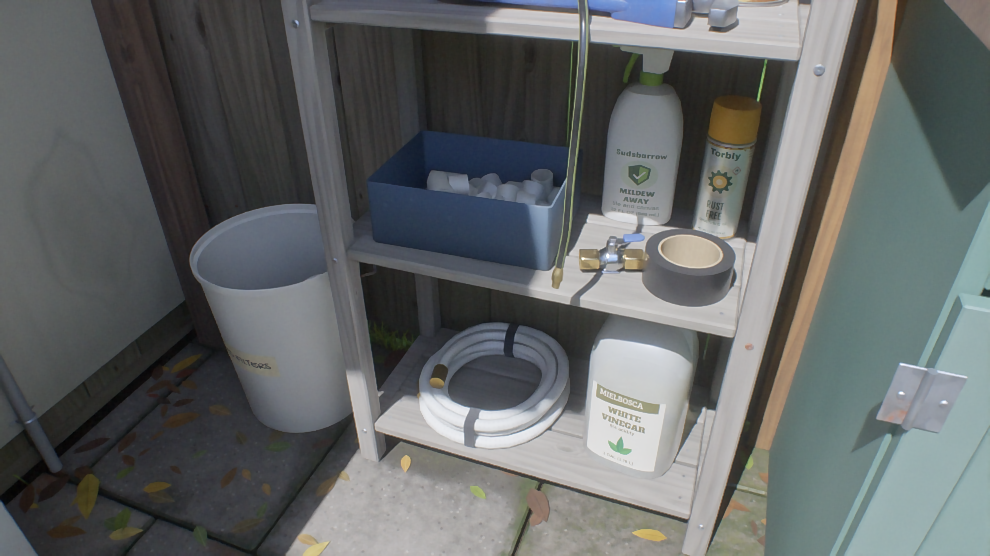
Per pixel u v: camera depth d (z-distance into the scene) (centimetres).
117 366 134.0
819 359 92.7
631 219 101.5
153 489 116.9
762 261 74.4
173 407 134.3
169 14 124.3
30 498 115.0
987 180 45.1
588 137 108.0
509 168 107.0
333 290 101.7
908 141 67.5
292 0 77.9
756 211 99.0
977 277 46.9
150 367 147.2
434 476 119.5
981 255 46.0
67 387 120.0
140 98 117.9
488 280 90.3
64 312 116.7
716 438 90.4
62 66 107.7
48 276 112.4
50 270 112.6
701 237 89.2
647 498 102.9
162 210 131.6
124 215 125.3
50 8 103.7
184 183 131.7
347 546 107.8
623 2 68.5
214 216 149.4
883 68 83.5
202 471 120.6
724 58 94.3
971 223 46.7
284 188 137.2
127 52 113.4
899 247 63.8
